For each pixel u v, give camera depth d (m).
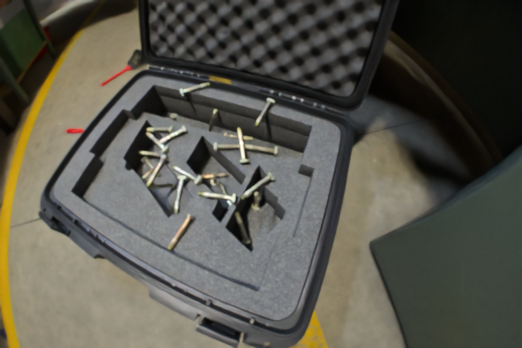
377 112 0.569
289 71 0.380
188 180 0.351
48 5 0.908
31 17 0.530
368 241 0.392
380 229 0.403
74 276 0.334
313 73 0.362
